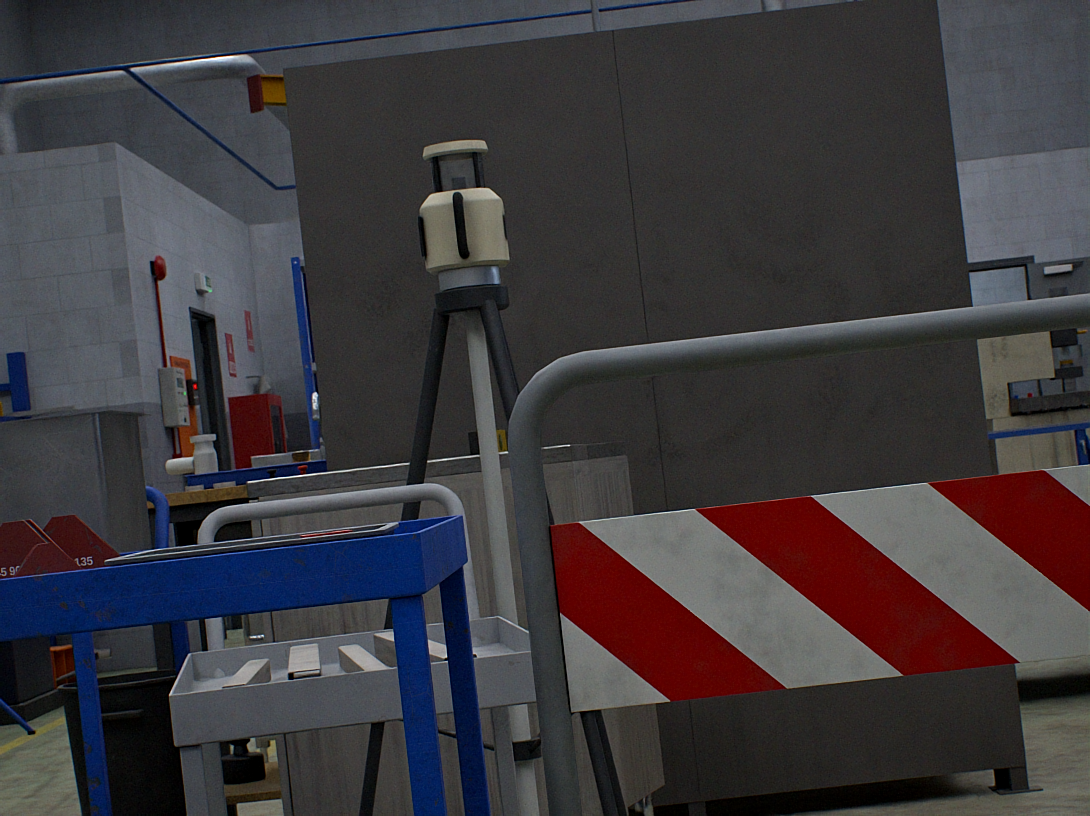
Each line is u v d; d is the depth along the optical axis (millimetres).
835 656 2126
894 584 2126
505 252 4058
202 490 5878
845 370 5775
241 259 18395
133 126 23354
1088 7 23115
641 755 5158
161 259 14573
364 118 5817
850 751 5760
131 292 13874
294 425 18948
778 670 2127
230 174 23320
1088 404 12483
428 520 2574
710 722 5770
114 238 13878
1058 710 7209
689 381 5785
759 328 5783
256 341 18699
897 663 2124
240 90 23330
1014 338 11812
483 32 23274
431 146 4064
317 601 1999
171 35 23358
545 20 23259
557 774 2122
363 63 5820
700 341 2130
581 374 2129
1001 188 20219
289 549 2000
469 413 5799
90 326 13873
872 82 5785
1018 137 23113
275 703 2853
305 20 23324
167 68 16421
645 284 5792
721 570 2130
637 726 5155
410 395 5803
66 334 13876
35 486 3893
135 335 13865
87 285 13878
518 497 2130
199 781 2847
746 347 2123
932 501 2126
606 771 3850
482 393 4076
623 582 2132
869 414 5772
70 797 7848
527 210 5803
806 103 5788
